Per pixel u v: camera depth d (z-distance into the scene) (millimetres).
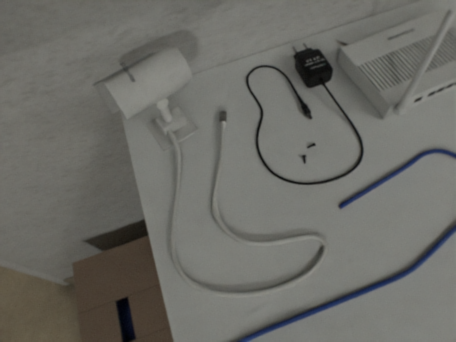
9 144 553
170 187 464
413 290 372
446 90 484
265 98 519
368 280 382
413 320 358
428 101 486
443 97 487
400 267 385
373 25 569
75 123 564
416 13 572
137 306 797
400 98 455
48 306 1172
